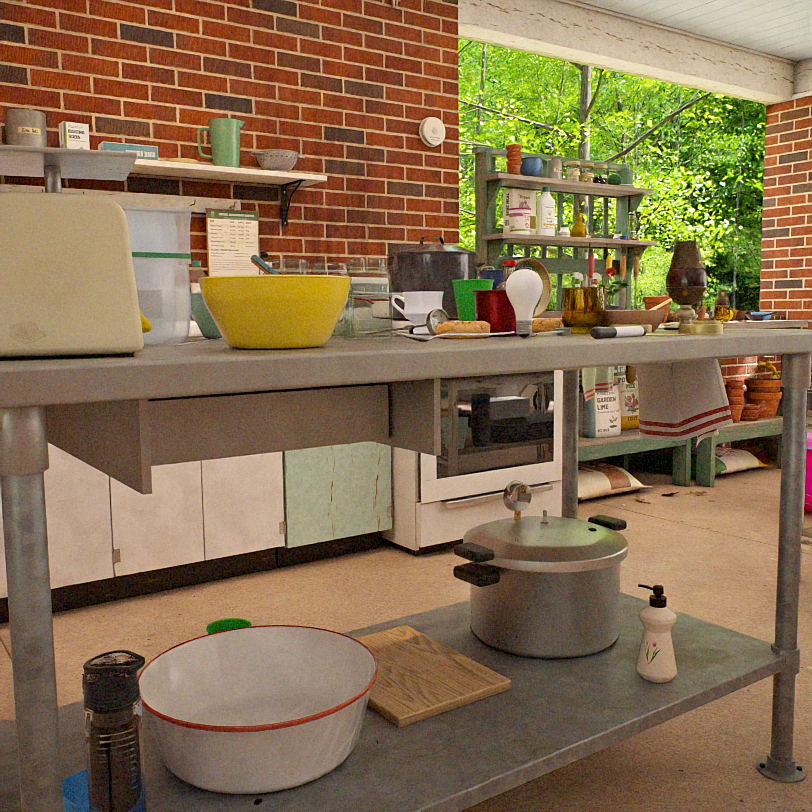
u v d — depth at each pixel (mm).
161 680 1392
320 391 1245
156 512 2773
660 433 2010
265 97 3503
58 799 894
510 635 1685
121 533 2713
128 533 2726
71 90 3077
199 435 1145
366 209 3825
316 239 3694
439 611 1947
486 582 1653
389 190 3882
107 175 1007
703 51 5063
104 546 2686
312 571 3089
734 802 1620
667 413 1985
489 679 1543
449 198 4079
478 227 4139
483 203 4095
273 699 1504
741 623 2532
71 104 3081
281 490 3025
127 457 1034
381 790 1225
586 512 3927
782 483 1662
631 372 4068
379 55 3793
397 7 3829
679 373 1932
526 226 4060
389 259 3272
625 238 4452
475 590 1762
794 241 5676
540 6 4315
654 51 4822
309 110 3620
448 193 4073
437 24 3956
